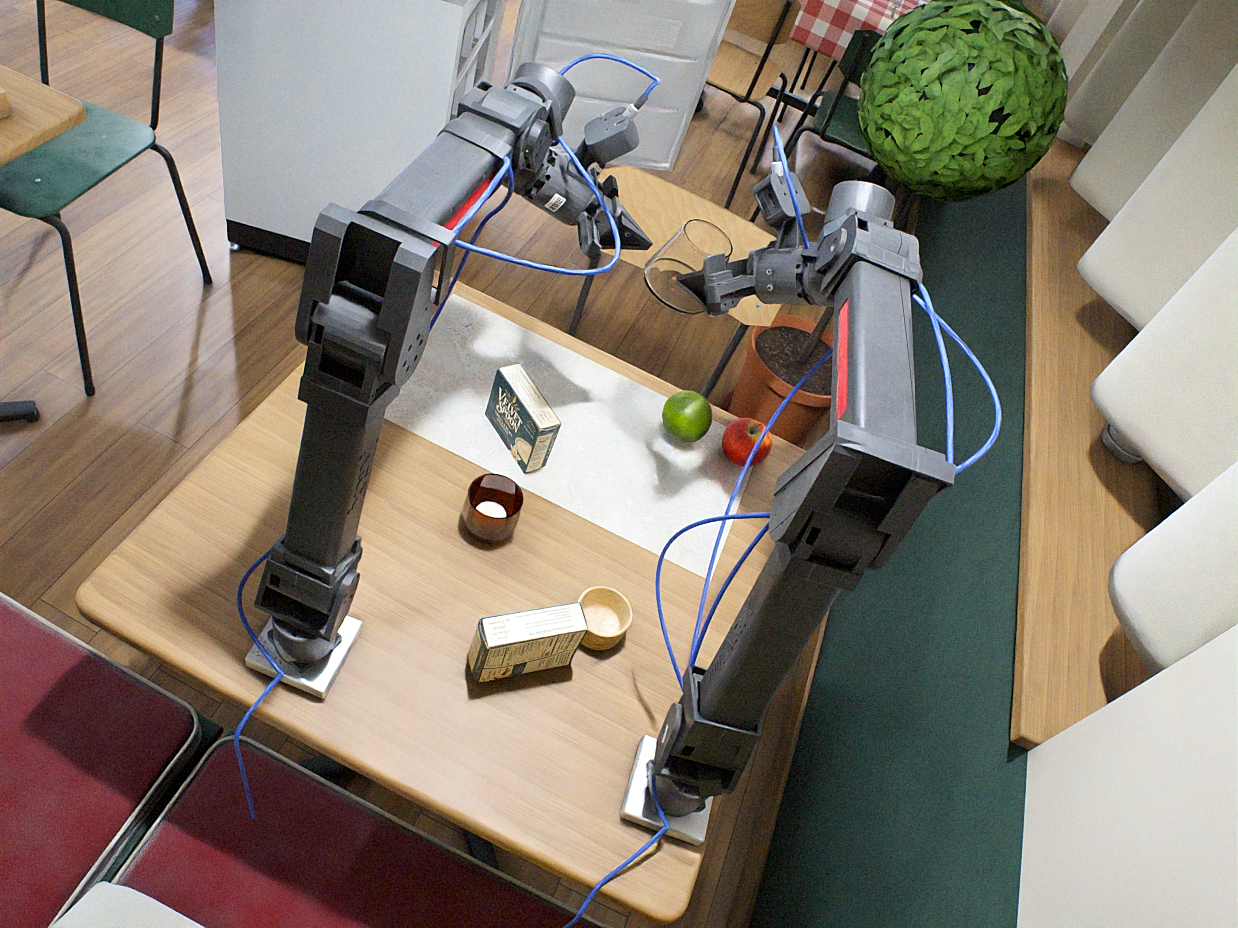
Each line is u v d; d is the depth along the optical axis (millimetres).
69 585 1561
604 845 816
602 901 1477
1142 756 719
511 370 1063
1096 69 1694
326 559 734
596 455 1133
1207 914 566
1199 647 763
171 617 837
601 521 1066
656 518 1093
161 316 2038
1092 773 775
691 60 2421
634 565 1038
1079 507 1156
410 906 977
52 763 959
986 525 1302
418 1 1698
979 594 1210
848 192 794
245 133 1972
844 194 796
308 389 640
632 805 829
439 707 859
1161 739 706
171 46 2799
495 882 1024
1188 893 593
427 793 801
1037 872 780
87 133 1725
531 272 2532
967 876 890
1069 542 1103
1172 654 788
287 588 756
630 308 2552
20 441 1718
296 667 816
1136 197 1224
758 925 1393
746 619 701
